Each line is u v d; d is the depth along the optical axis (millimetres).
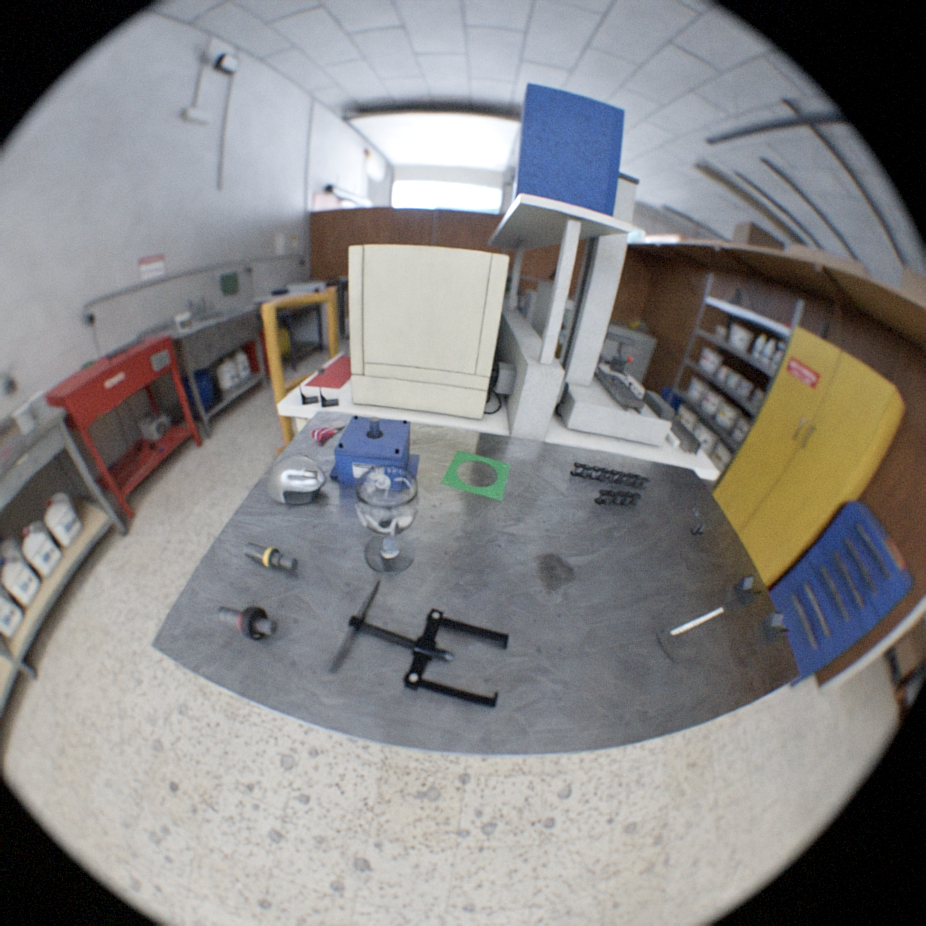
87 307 1036
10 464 467
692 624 365
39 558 648
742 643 316
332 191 3608
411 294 658
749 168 1373
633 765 671
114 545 1197
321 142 2942
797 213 1378
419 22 862
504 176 5397
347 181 4190
